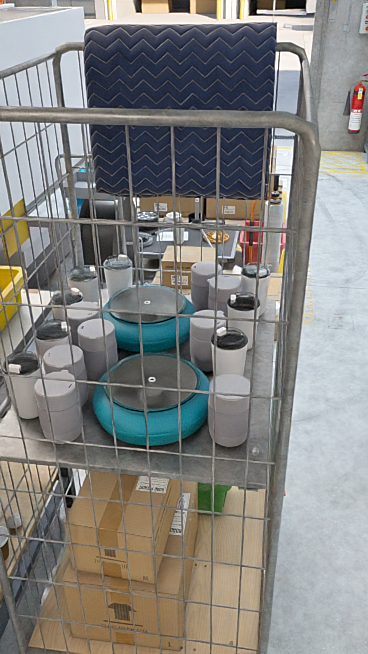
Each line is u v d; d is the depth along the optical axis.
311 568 2.004
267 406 1.344
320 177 5.650
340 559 2.033
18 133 2.797
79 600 1.515
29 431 1.285
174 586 1.461
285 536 2.116
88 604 1.519
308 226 0.828
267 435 1.261
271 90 1.402
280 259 4.099
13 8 3.536
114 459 1.207
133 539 1.387
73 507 1.449
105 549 1.431
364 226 4.585
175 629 1.522
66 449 1.235
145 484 1.507
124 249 3.153
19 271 1.709
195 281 1.646
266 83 1.396
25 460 1.217
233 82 1.408
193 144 1.489
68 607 1.539
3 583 1.426
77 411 1.218
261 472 1.170
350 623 1.839
